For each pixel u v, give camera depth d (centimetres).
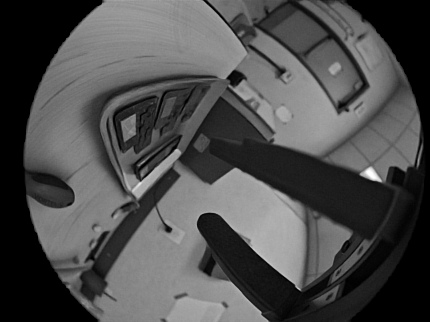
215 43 10.2
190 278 33.4
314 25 50.6
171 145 27.9
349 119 119.1
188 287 29.8
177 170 61.2
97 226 11.4
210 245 7.1
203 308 23.9
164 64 8.0
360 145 106.0
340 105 120.5
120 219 27.0
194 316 18.5
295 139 192.5
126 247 26.3
